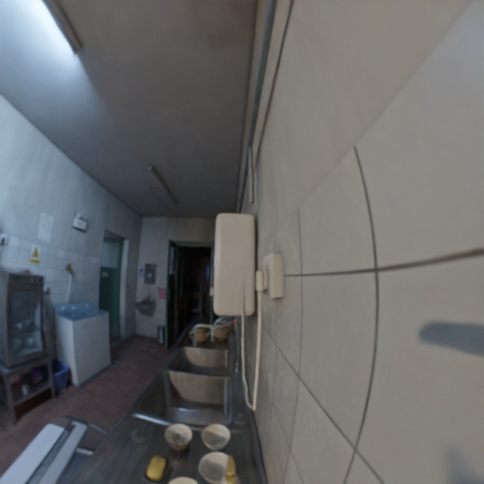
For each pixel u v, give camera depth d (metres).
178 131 1.537
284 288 0.326
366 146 0.106
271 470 0.227
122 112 1.191
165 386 0.863
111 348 2.415
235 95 1.179
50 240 1.329
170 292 3.395
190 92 1.133
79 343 1.329
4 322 0.455
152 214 3.918
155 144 1.682
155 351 2.807
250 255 0.676
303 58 0.205
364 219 0.115
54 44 0.390
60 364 1.080
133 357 2.363
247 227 0.698
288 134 0.317
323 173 0.192
